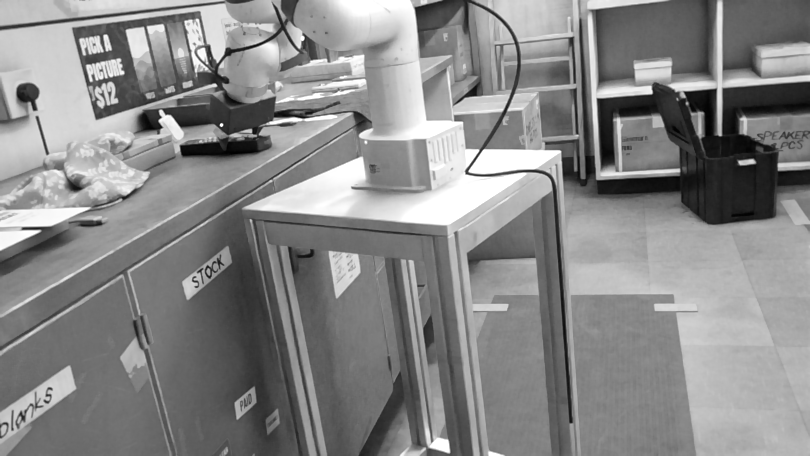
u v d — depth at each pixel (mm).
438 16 3719
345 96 1840
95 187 1073
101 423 836
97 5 1637
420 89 1064
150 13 1828
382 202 1012
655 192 3327
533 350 2090
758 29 3333
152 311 930
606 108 3627
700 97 3494
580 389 1868
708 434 1637
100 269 840
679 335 2071
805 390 1746
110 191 1085
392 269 1385
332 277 1483
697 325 2112
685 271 2475
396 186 1056
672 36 3439
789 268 2392
